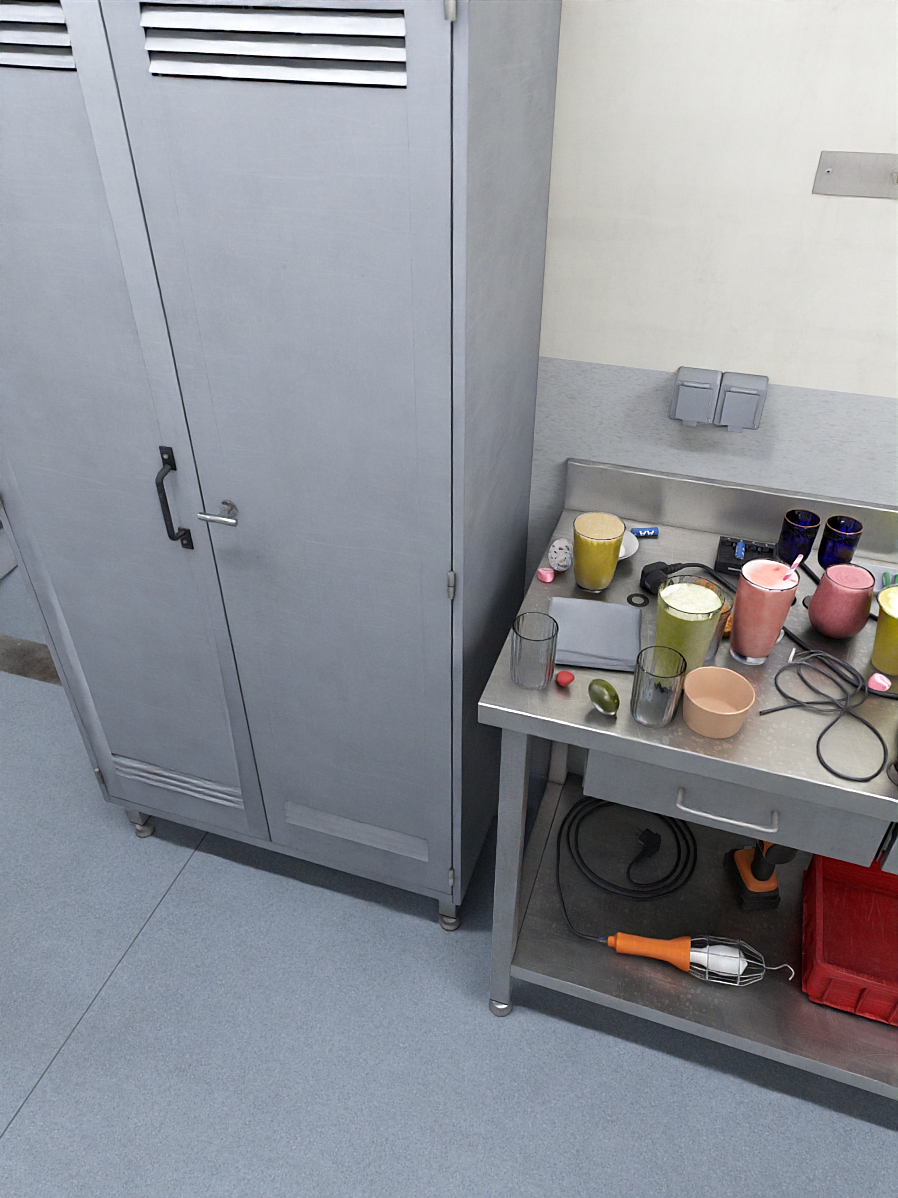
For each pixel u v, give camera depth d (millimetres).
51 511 1542
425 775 1634
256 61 999
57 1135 1650
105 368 1317
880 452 1451
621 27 1229
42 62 1073
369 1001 1844
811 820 1225
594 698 1224
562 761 2002
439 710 1518
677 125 1275
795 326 1380
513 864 1506
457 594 1352
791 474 1521
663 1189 1573
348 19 942
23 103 1114
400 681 1507
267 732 1714
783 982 1663
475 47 935
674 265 1385
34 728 2477
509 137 1115
